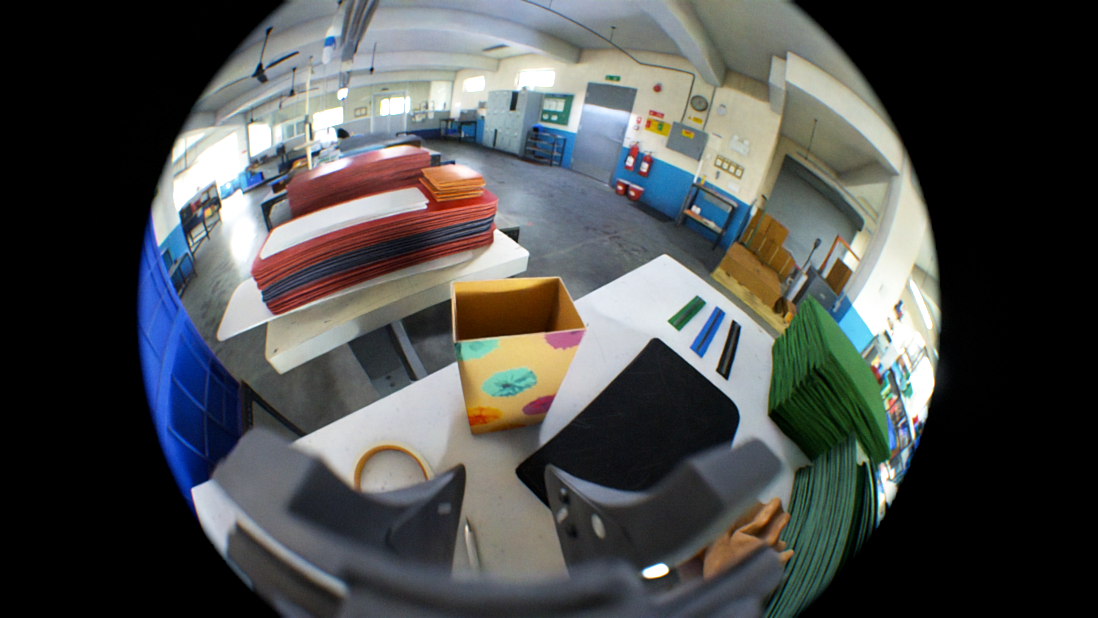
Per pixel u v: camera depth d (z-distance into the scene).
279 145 3.624
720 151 2.623
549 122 4.757
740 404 0.305
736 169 2.557
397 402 0.242
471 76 5.809
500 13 1.811
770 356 0.406
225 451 0.140
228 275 1.121
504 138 5.445
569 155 4.843
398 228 0.359
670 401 0.258
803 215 3.121
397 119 6.367
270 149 3.409
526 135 5.100
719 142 2.556
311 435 0.178
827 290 1.577
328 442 0.181
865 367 0.180
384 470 0.184
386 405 0.236
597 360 0.337
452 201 0.424
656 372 0.288
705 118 2.508
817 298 1.729
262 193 3.076
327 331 0.286
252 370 0.736
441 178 0.413
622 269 2.056
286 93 2.450
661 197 3.793
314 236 0.283
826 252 2.868
